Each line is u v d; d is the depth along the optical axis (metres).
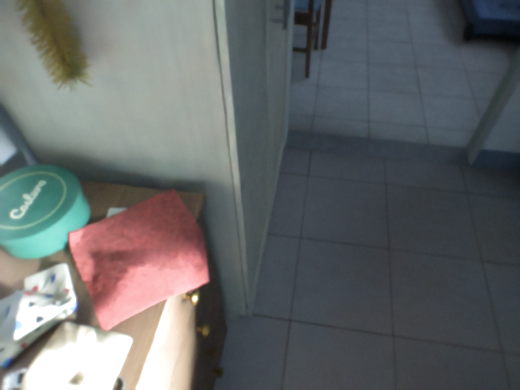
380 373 1.398
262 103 1.129
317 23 2.661
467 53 2.783
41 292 0.697
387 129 2.260
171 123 0.766
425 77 2.596
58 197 0.753
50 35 0.590
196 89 0.692
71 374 0.585
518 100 1.719
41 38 0.577
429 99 2.439
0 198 0.754
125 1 0.587
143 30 0.620
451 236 1.773
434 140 2.193
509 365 1.406
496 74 2.607
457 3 3.302
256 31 0.894
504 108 1.761
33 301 0.652
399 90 2.505
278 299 1.589
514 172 2.024
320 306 1.566
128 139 0.822
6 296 0.697
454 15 3.161
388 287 1.615
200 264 0.770
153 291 0.687
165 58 0.653
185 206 0.819
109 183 0.956
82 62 0.656
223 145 0.789
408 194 1.939
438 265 1.677
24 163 0.893
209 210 0.974
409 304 1.565
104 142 0.842
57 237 0.737
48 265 0.737
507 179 1.993
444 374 1.391
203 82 0.678
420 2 3.324
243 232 1.025
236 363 1.429
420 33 2.979
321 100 2.450
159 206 0.820
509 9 2.839
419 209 1.877
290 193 1.956
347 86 2.542
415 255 1.712
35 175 0.792
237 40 0.677
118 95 0.733
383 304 1.567
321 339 1.481
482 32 2.820
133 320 0.664
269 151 1.391
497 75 2.599
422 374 1.393
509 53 2.775
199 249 0.773
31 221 0.716
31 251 0.730
